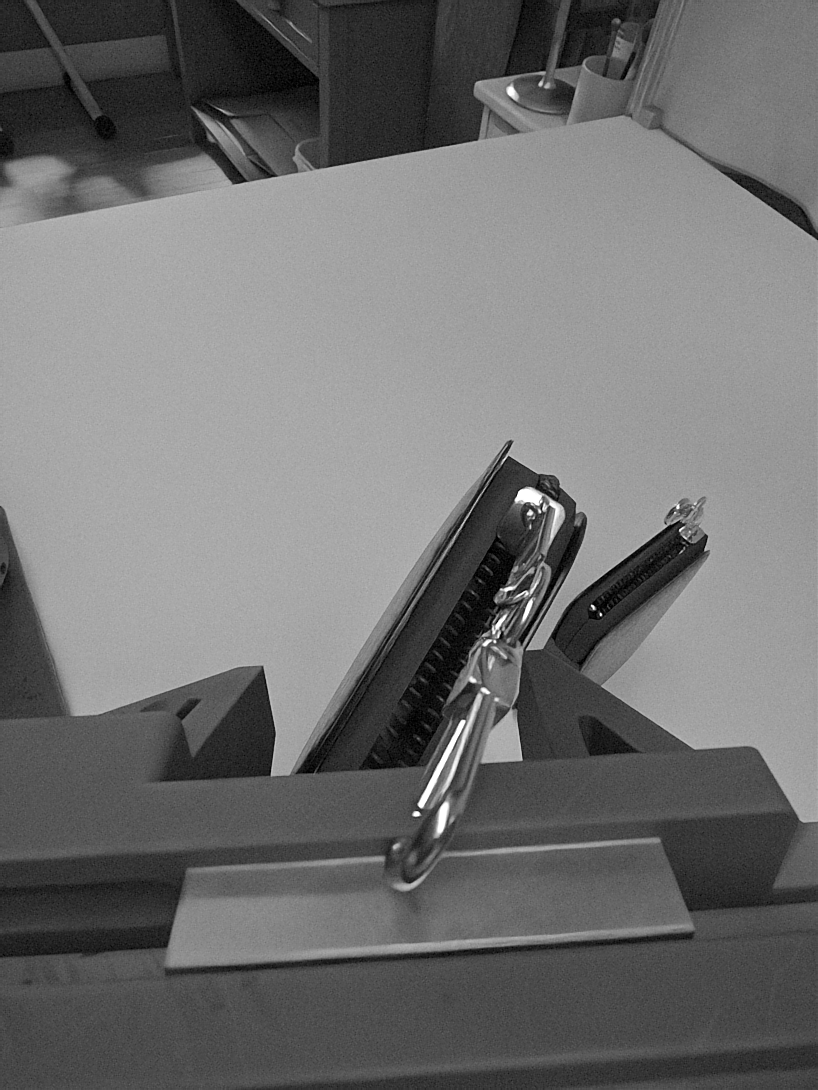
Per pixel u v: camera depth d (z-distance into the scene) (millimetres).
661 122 792
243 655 371
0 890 64
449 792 52
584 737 107
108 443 446
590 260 622
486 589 140
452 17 1313
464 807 52
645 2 889
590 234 647
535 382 520
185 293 540
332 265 580
